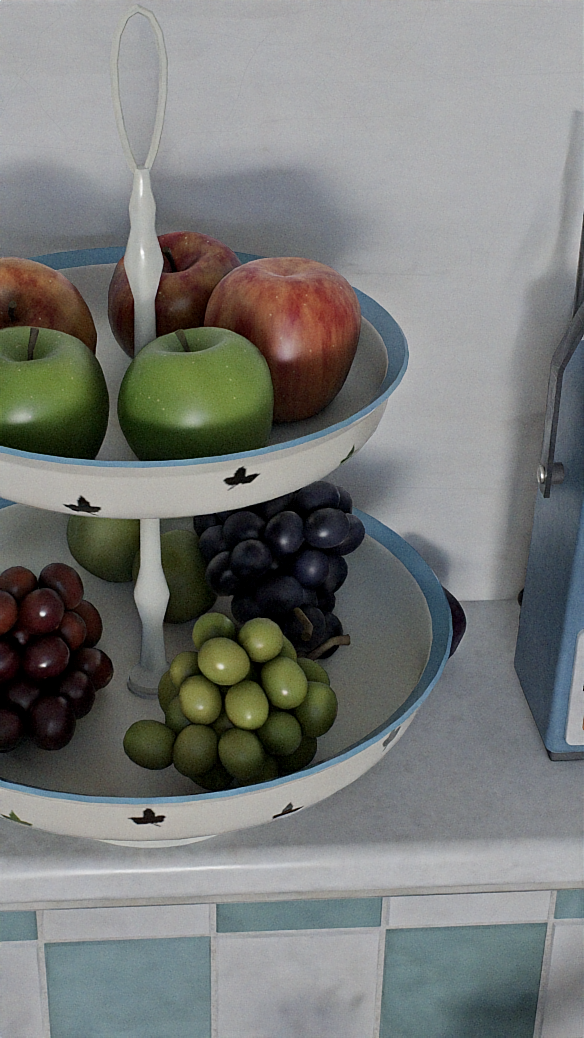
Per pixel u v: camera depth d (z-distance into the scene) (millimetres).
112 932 999
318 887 738
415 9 750
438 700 829
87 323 675
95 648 716
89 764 704
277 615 778
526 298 824
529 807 760
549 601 769
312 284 659
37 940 1001
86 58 749
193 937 1009
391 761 786
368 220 797
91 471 586
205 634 673
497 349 836
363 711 731
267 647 667
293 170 782
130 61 751
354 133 776
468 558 896
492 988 1047
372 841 737
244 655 663
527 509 884
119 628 792
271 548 751
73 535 802
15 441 609
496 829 746
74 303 669
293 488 621
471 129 779
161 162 775
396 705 729
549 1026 1068
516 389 848
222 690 679
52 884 725
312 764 649
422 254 808
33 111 759
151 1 739
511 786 772
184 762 664
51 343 630
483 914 1015
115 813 633
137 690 746
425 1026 1059
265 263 679
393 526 882
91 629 738
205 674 661
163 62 617
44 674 690
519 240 808
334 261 806
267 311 654
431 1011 1053
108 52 748
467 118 776
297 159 780
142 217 640
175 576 775
